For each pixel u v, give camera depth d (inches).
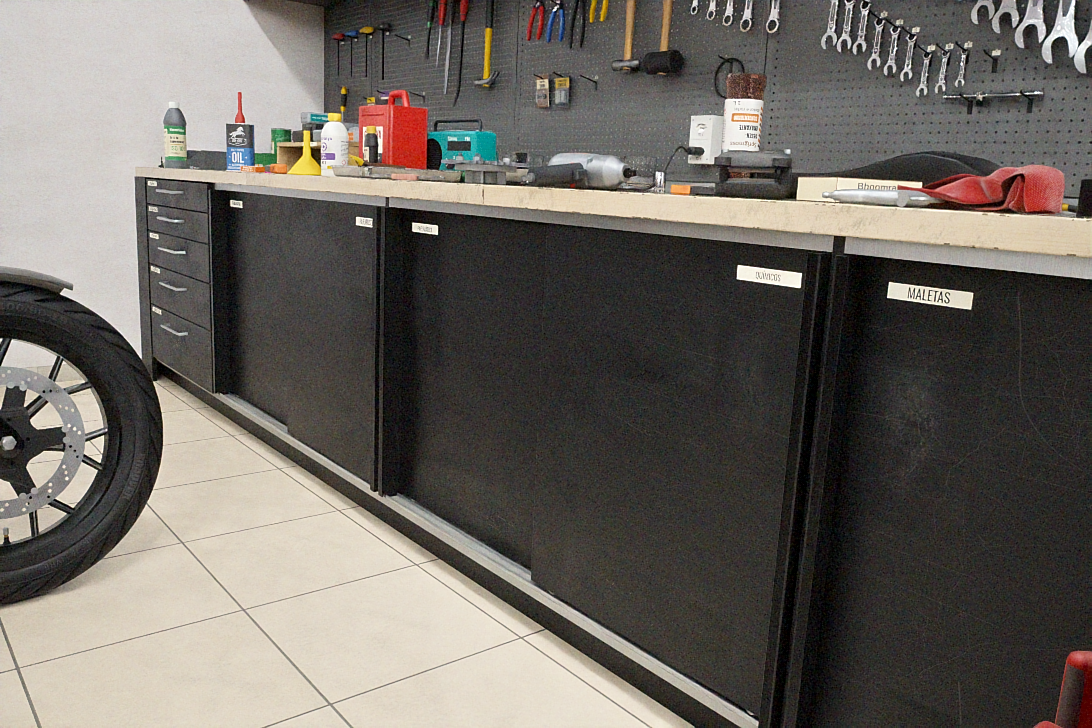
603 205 57.55
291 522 89.77
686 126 94.51
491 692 61.58
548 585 67.04
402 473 85.86
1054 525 39.26
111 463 75.01
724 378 51.90
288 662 64.07
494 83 120.47
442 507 80.53
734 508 52.14
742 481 51.50
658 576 57.64
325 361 94.60
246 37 150.92
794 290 47.58
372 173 88.54
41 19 131.69
